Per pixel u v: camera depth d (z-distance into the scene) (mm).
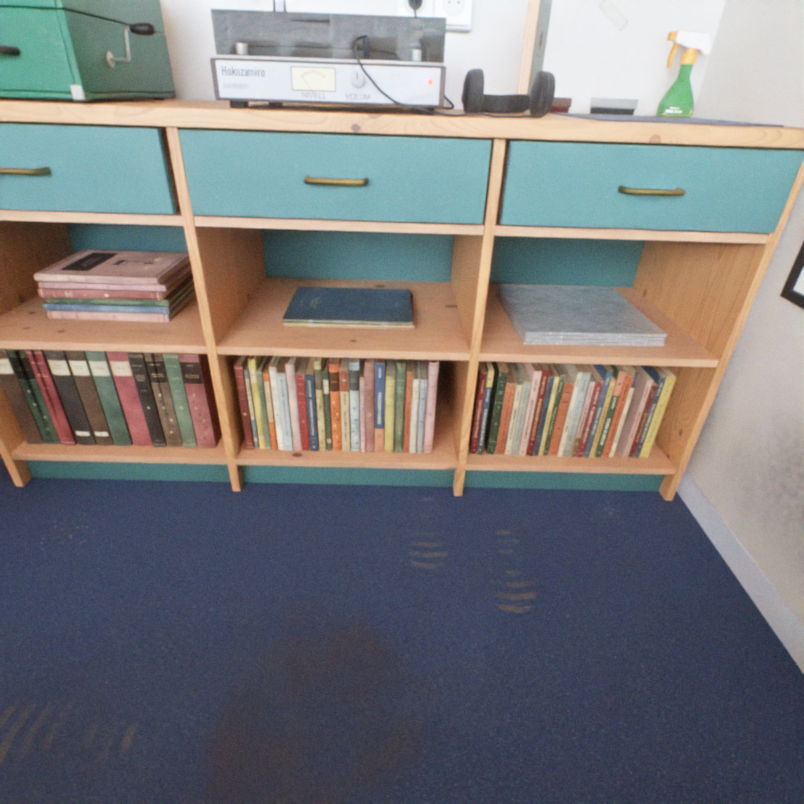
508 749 796
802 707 866
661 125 845
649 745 807
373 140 857
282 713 832
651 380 1180
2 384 1172
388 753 786
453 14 1166
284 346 1090
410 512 1238
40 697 842
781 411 985
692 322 1201
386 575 1075
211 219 945
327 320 1168
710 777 772
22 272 1251
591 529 1208
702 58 1246
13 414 1233
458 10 1162
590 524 1222
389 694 863
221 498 1260
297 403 1209
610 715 845
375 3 1189
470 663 915
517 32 1218
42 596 1006
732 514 1118
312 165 877
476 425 1234
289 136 854
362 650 929
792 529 951
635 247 1449
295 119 839
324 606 1006
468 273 1140
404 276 1491
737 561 1096
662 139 856
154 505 1232
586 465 1256
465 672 900
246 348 1082
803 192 945
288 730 810
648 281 1413
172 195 912
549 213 919
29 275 1275
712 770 780
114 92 924
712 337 1124
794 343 958
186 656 910
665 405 1207
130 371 1160
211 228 1035
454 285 1399
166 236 1430
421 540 1162
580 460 1272
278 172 883
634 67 1255
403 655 924
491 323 1235
